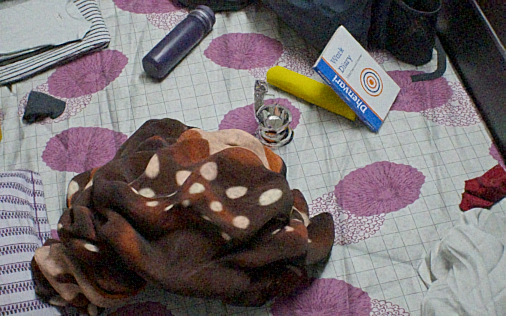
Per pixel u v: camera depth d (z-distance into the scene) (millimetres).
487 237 1607
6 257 1640
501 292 1538
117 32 2134
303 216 1665
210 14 2085
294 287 1614
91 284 1594
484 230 1629
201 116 1946
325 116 1932
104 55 2084
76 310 1634
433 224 1738
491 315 1518
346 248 1710
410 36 1947
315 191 1802
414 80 1988
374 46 2067
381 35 2008
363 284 1658
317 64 1837
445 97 1953
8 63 2063
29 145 1910
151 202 1559
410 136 1885
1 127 1950
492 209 1755
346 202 1781
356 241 1720
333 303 1634
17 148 1906
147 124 1827
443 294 1585
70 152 1894
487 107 1883
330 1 1902
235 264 1547
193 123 1934
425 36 1950
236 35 2110
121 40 2115
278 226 1574
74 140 1916
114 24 2153
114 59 2074
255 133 1903
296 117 1933
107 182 1554
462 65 1975
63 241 1576
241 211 1568
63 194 1823
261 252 1550
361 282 1661
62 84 2028
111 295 1597
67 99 1996
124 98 1991
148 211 1542
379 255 1697
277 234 1564
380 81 1930
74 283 1601
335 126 1912
